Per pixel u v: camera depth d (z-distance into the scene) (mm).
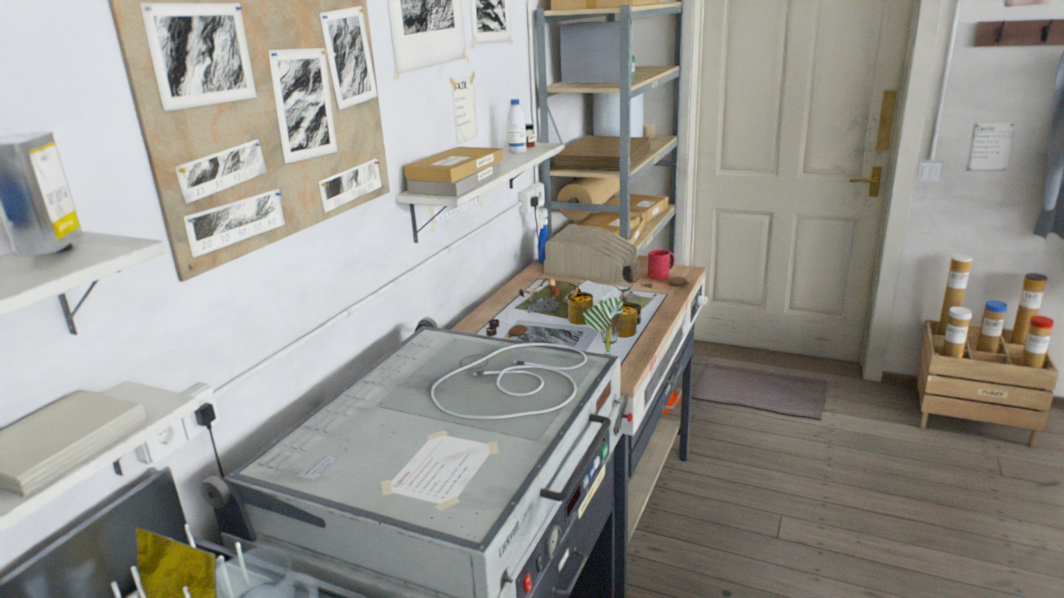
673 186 3725
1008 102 3017
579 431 1633
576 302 2342
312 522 1401
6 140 1027
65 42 1184
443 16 2218
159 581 1306
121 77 1281
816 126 3510
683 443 3098
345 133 1841
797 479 2980
